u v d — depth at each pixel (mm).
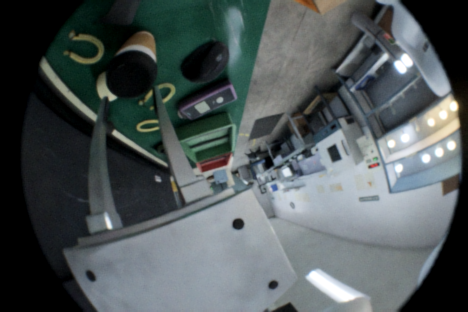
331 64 1270
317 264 1958
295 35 826
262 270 55
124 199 253
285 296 1422
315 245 2732
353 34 722
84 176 136
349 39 812
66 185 83
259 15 147
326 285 1008
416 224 523
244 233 61
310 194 3547
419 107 471
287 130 3504
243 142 3246
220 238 55
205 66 200
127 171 305
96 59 89
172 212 67
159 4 78
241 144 3340
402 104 737
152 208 383
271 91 1627
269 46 926
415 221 562
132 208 274
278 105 2048
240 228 60
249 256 56
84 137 149
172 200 595
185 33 147
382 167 1043
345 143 1504
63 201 67
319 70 1375
